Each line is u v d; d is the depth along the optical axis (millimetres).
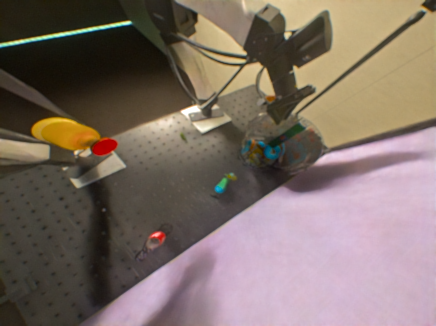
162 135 553
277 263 202
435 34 348
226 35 815
